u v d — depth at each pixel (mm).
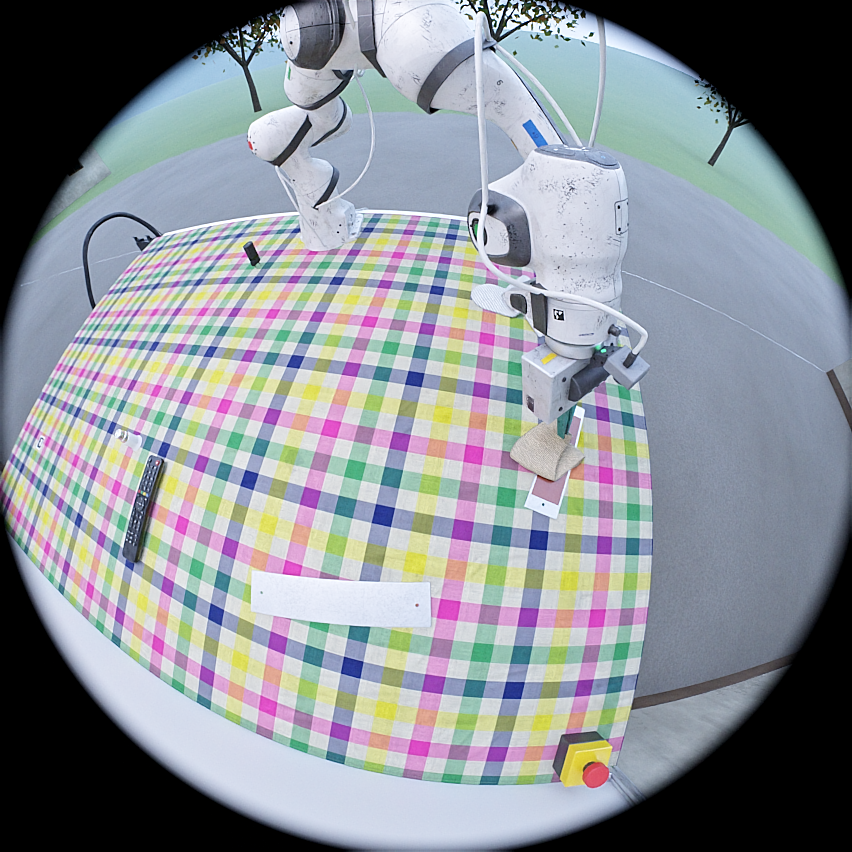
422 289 633
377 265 671
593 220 168
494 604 379
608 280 209
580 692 309
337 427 491
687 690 730
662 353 1577
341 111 408
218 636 331
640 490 450
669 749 418
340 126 443
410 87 194
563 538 419
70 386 525
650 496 444
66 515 373
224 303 626
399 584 389
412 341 569
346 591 381
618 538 416
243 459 461
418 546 415
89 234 778
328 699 307
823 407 1495
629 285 1852
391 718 299
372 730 288
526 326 594
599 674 320
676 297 1861
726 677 731
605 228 171
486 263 226
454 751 274
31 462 413
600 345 270
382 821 164
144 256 793
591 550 410
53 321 1817
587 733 270
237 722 268
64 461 427
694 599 960
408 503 442
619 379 250
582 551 409
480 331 583
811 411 1462
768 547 1020
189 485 435
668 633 905
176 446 465
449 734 288
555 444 450
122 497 411
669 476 1235
